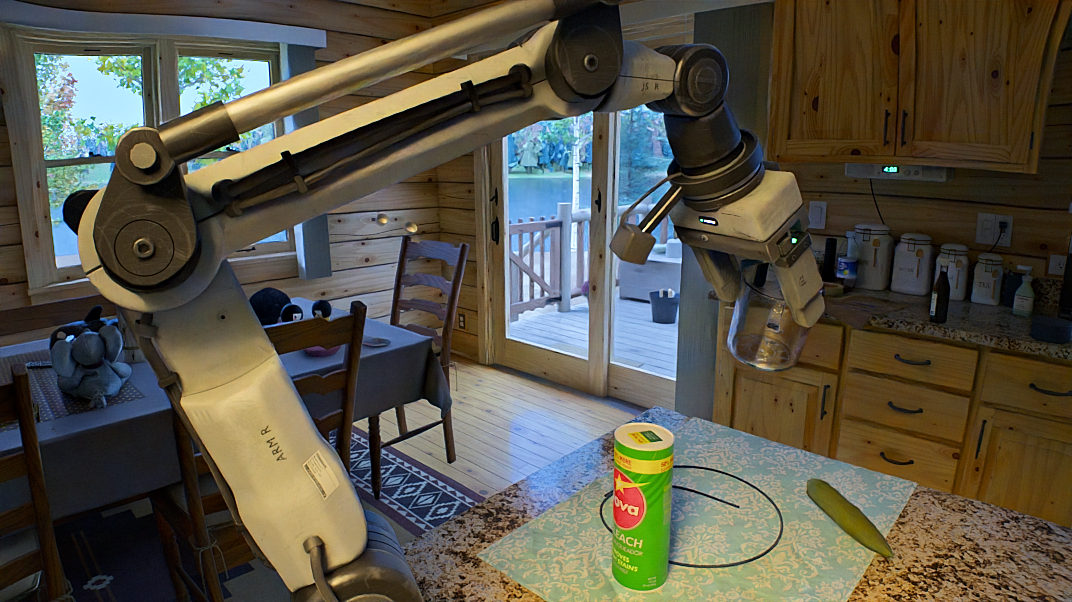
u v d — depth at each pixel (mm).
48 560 1169
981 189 2124
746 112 2587
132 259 270
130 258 270
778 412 2206
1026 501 1664
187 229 278
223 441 320
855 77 2096
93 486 1449
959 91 1863
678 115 436
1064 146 1913
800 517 831
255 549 358
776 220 441
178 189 273
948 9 1831
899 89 1999
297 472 337
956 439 1796
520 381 3907
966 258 2079
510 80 341
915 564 708
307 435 347
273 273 3516
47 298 2686
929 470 1866
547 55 354
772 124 2348
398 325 2964
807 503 865
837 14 2095
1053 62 1685
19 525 1117
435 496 2573
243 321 344
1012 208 2065
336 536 351
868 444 1999
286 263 3562
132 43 2842
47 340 2169
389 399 2096
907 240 2190
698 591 690
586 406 3508
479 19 303
